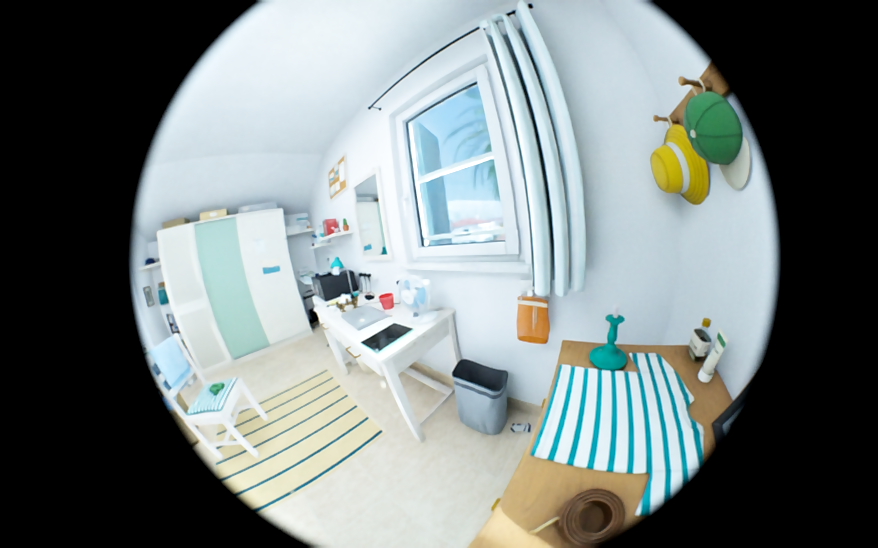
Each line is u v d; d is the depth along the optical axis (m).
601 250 0.607
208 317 1.082
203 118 0.427
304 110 1.034
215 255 1.254
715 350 0.139
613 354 0.335
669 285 0.452
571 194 0.524
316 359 1.692
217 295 1.251
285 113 0.955
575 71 0.459
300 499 0.295
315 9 0.279
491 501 0.432
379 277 1.555
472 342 1.094
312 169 2.028
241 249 1.537
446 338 1.224
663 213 0.432
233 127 0.732
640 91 0.343
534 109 0.491
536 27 0.357
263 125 0.939
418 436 0.808
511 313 0.899
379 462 0.667
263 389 1.066
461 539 0.250
